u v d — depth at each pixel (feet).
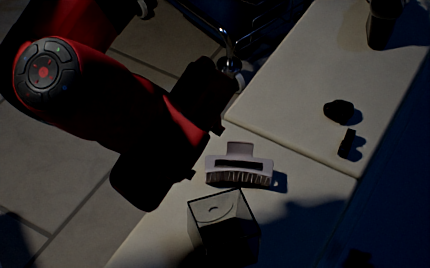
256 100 3.478
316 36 3.847
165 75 6.015
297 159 3.213
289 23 6.576
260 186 3.095
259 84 3.561
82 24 2.080
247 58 6.208
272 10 5.790
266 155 3.225
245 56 6.226
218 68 5.700
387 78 3.622
